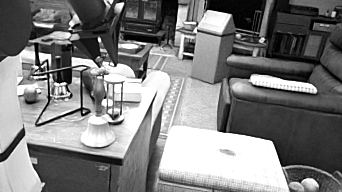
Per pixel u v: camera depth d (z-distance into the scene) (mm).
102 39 525
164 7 5267
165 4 5473
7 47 243
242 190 1309
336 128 1890
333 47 2307
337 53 2156
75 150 669
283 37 5016
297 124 1917
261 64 2526
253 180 1316
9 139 303
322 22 4980
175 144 1520
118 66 1207
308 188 1723
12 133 308
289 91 1863
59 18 4737
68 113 813
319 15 5062
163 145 2252
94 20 517
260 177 1339
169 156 1422
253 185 1306
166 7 5501
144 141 1009
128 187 835
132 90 946
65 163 704
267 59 2543
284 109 1890
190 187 1345
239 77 2597
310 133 1921
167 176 1336
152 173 1929
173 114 2748
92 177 709
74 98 916
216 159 1432
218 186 1320
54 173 720
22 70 1090
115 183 707
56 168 713
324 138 1925
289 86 1838
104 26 509
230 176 1326
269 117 1920
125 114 853
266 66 2521
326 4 5142
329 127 1891
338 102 1833
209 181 1320
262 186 1304
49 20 4668
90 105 883
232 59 2553
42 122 750
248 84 1894
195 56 3670
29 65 1192
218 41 3425
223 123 2134
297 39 5050
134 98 935
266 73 2556
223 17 3457
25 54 1221
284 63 2524
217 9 4472
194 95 3246
